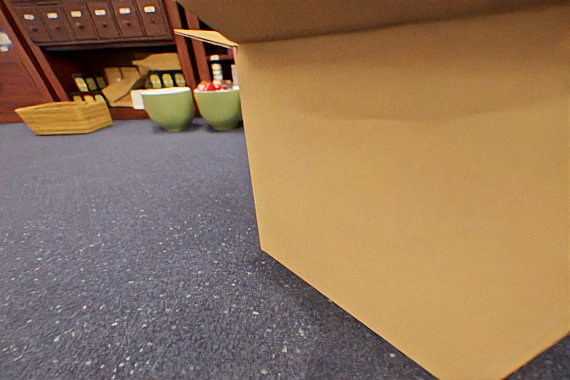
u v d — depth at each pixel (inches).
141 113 53.33
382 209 7.06
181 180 24.52
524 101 4.03
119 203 20.89
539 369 8.83
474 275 5.97
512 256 5.19
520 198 4.64
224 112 38.88
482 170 4.88
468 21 4.14
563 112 3.78
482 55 4.15
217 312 11.37
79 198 22.00
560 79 3.66
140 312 11.54
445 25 4.37
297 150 8.57
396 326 8.98
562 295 4.86
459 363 7.60
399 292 8.07
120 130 45.14
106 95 52.59
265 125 9.25
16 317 11.58
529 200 4.56
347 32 5.65
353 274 9.43
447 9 4.03
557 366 8.89
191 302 11.91
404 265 7.40
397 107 5.52
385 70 5.36
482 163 4.83
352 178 7.34
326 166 7.90
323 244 9.97
